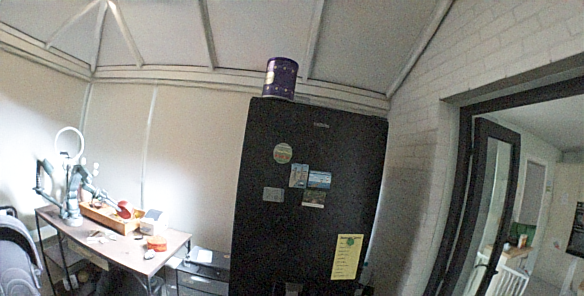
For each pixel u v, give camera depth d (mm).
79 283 949
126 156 1514
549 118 1106
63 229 748
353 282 770
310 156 771
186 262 1130
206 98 1550
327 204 771
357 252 772
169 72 1518
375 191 779
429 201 963
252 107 766
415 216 1051
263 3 1048
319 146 773
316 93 1560
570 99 642
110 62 1461
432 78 1032
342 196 773
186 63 1511
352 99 1570
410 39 1104
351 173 776
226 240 1539
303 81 1553
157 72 1513
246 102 1562
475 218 872
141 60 1455
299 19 1128
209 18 1146
